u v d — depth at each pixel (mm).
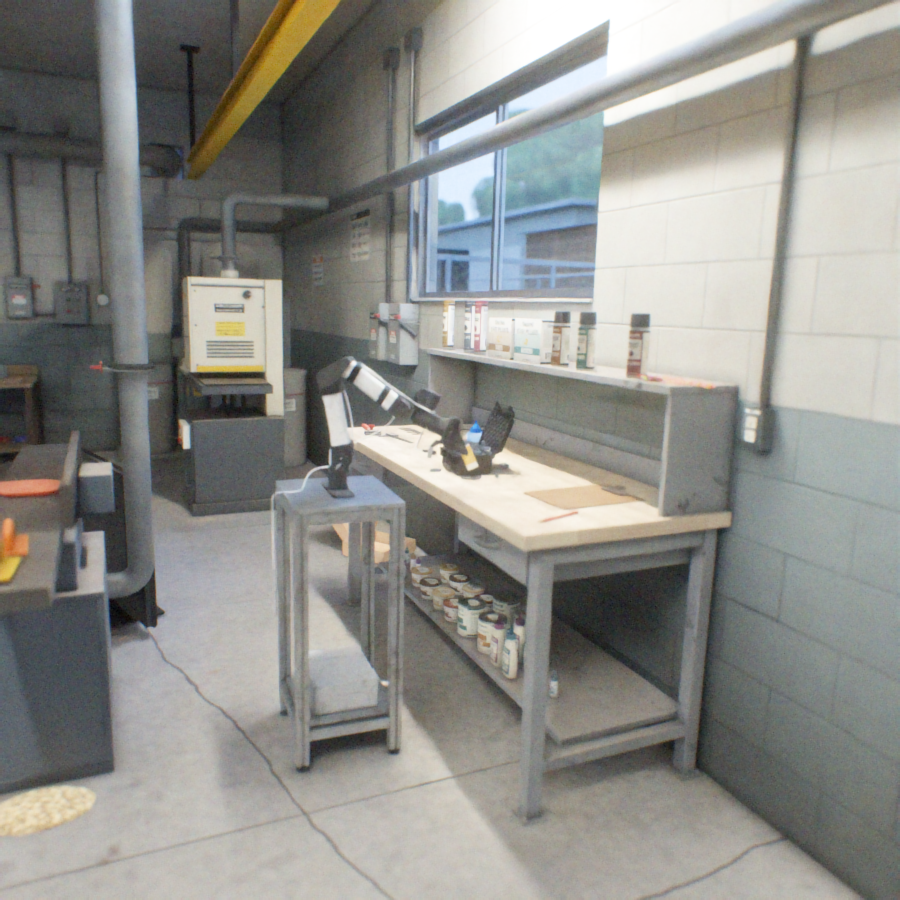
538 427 3275
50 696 2265
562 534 2048
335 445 2423
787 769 2148
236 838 2102
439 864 2024
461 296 4194
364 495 2433
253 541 4711
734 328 2246
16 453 7067
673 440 2173
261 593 3874
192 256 7384
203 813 2200
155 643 3279
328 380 2373
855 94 1852
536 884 1963
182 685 2928
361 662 2617
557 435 3139
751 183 2160
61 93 6708
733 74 2201
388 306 4610
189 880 1945
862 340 1868
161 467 6715
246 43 5758
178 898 1885
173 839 2091
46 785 2307
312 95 6442
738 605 2287
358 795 2300
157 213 7192
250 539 4749
